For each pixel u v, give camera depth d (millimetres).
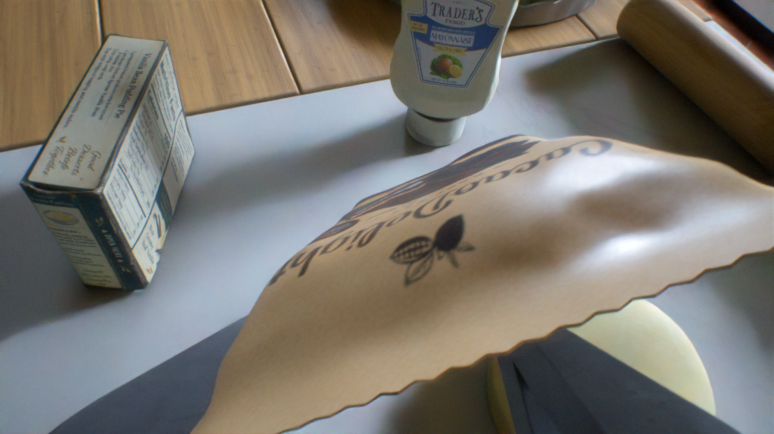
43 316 298
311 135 395
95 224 261
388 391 56
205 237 336
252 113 404
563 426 89
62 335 292
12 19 453
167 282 316
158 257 316
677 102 447
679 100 448
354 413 278
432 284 71
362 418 277
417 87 359
